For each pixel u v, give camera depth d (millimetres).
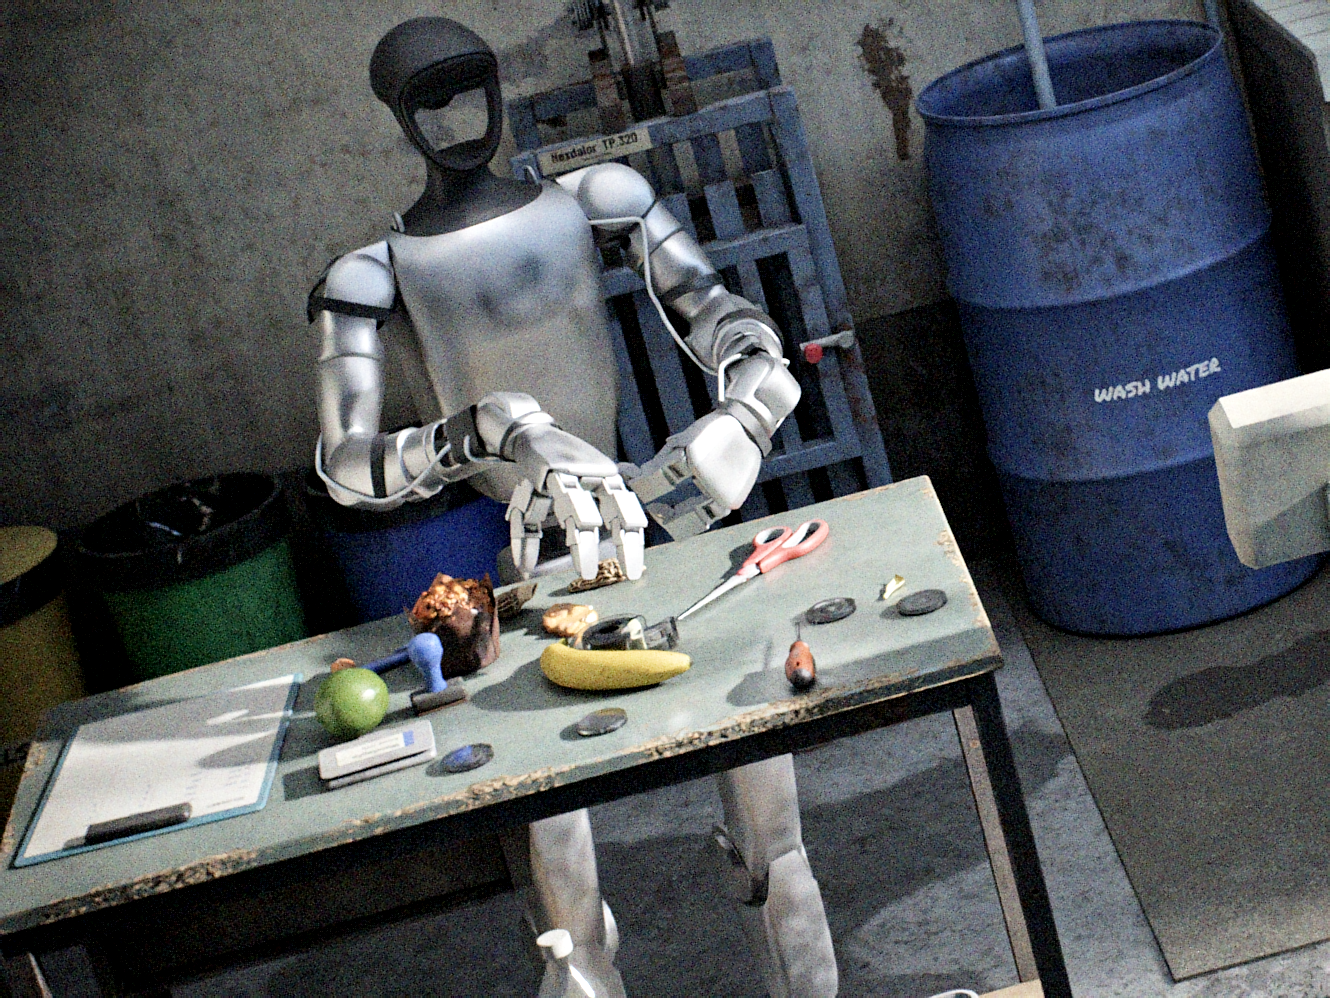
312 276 5196
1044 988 3141
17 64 5050
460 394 3473
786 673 3048
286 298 5200
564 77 5161
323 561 5323
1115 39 5148
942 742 4838
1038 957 3131
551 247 3482
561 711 3130
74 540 5262
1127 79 5182
